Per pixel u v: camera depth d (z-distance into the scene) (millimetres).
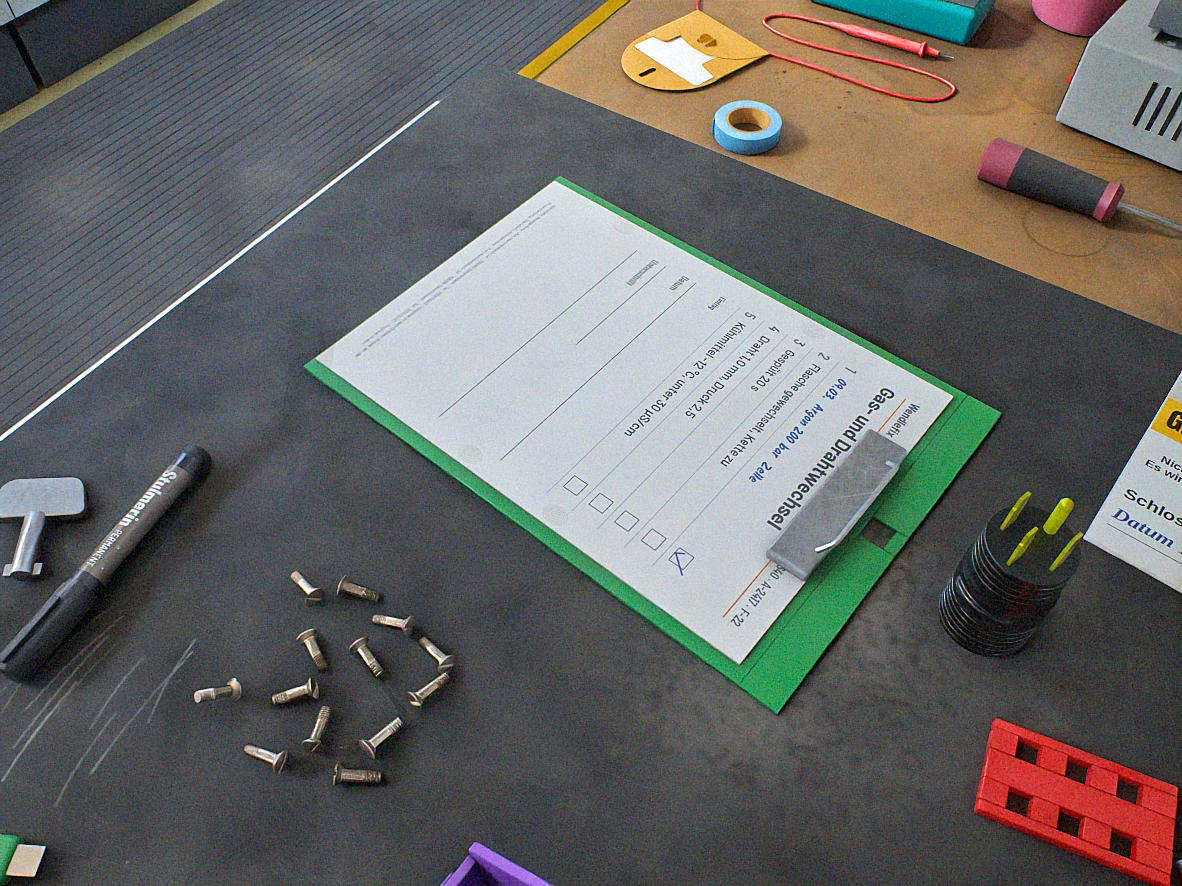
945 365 574
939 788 427
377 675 452
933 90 911
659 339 580
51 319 1980
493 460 527
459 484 523
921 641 469
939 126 878
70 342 1942
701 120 884
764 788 427
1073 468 529
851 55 943
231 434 544
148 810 421
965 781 429
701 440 535
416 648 467
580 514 506
